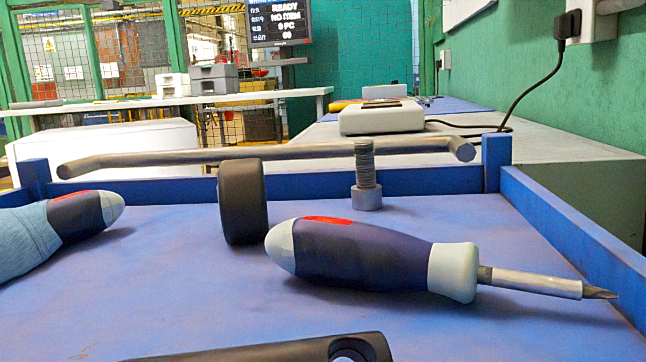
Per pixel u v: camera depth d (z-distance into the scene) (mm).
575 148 619
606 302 240
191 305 271
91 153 1560
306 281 291
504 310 239
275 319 247
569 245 289
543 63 882
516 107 1071
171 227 427
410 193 483
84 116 9310
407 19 2706
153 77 9517
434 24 2433
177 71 2883
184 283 302
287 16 2581
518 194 395
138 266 338
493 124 939
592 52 678
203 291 288
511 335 217
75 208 390
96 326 255
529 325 224
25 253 340
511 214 392
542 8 877
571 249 286
